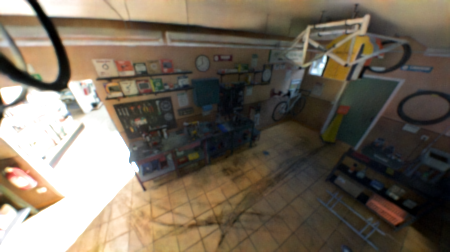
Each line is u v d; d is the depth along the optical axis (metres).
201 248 1.830
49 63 1.594
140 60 2.073
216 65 2.767
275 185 2.734
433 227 1.997
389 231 1.977
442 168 2.192
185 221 2.132
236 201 2.434
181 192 2.585
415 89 2.577
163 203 2.388
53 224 2.035
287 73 4.059
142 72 2.010
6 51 1.377
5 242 1.634
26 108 3.039
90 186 2.664
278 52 3.471
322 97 4.211
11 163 1.815
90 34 0.881
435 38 1.076
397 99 2.832
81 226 2.028
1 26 0.510
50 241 1.839
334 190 2.625
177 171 2.796
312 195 2.534
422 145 2.667
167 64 2.178
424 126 2.587
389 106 2.968
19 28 0.711
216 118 3.347
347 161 3.346
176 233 1.984
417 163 2.785
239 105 3.622
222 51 2.691
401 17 0.598
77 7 1.231
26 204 2.020
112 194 2.522
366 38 1.458
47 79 1.647
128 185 2.704
